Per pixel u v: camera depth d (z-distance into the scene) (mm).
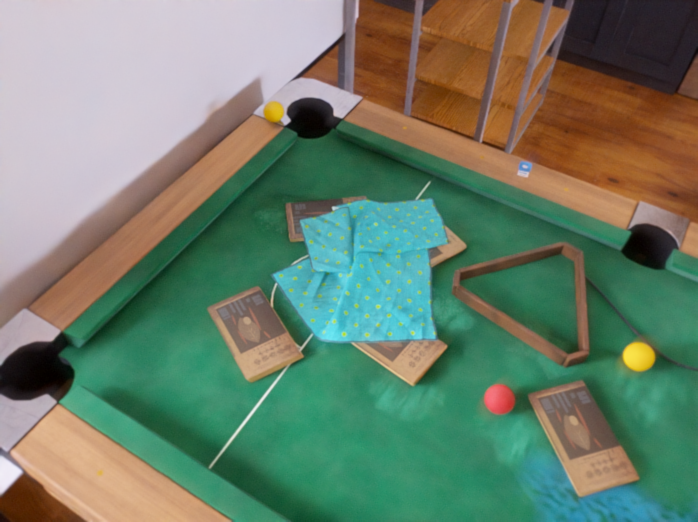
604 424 1047
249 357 1117
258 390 1094
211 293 1228
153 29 1282
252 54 1619
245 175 1390
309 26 1810
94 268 1212
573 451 1015
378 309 1189
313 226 1325
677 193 2593
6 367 1086
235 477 994
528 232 1350
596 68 3147
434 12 2569
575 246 1326
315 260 1276
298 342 1159
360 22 3425
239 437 1037
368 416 1066
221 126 1627
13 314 1260
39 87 1100
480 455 1025
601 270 1285
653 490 993
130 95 1300
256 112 1535
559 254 1311
